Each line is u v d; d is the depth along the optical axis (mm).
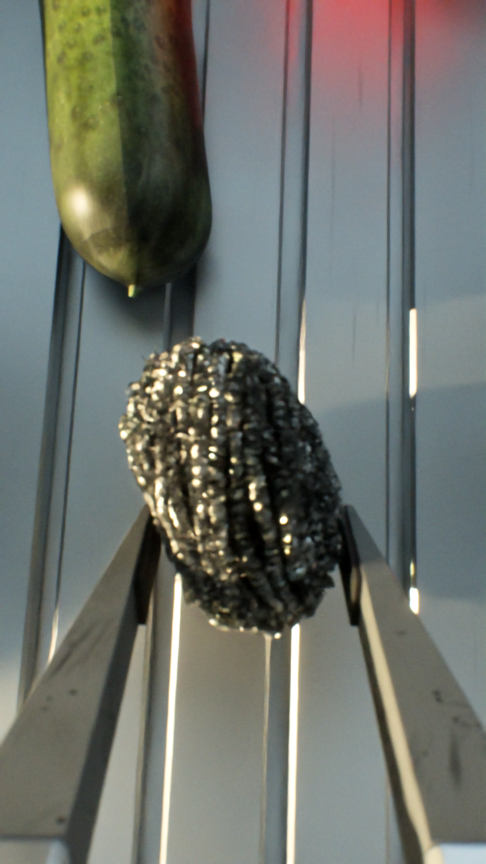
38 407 239
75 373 242
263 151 257
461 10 270
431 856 94
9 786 106
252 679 225
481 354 246
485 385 244
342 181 256
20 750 112
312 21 267
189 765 220
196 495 155
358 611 158
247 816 218
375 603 145
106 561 230
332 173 257
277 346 246
